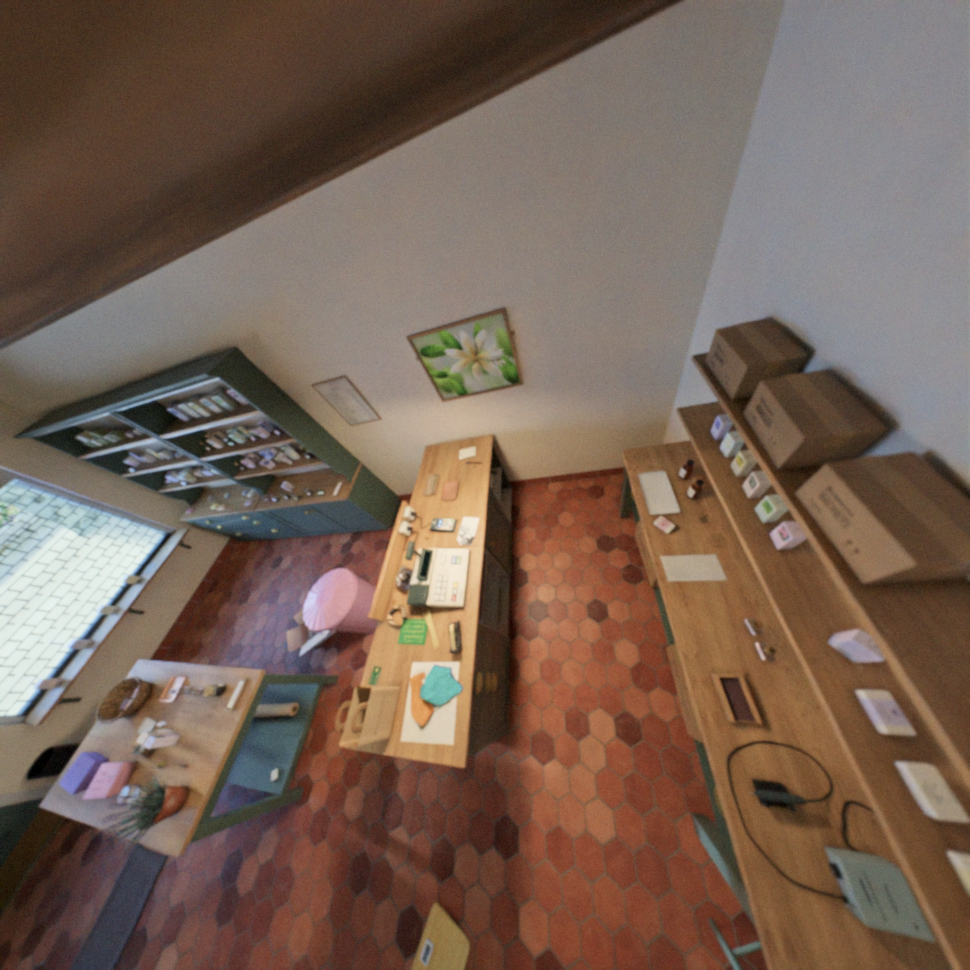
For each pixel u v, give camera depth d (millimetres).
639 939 1345
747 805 955
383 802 1904
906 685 562
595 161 1130
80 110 60
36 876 2255
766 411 884
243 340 1852
